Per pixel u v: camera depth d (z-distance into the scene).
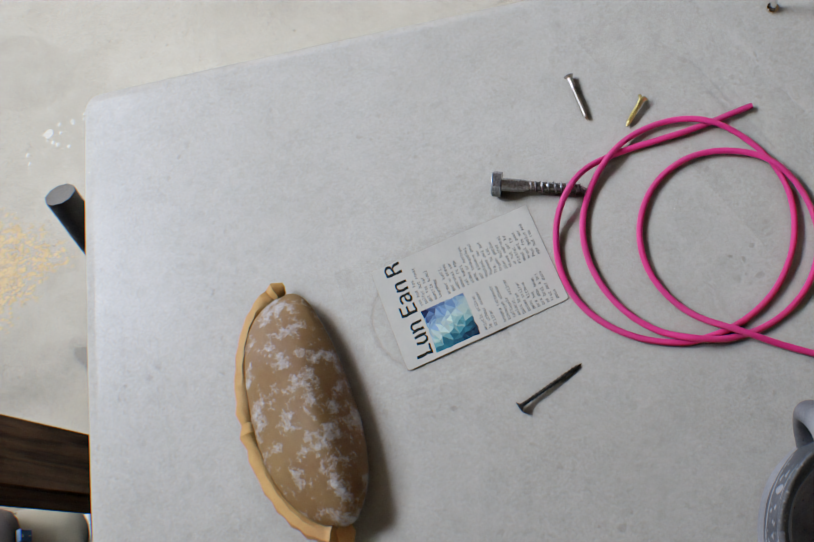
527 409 0.601
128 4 1.748
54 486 0.954
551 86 0.687
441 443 0.595
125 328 0.631
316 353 0.594
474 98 0.686
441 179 0.663
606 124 0.674
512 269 0.635
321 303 0.632
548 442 0.592
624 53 0.695
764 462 0.583
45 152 1.637
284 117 0.687
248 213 0.659
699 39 0.697
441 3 1.719
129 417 0.608
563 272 0.629
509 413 0.600
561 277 0.628
